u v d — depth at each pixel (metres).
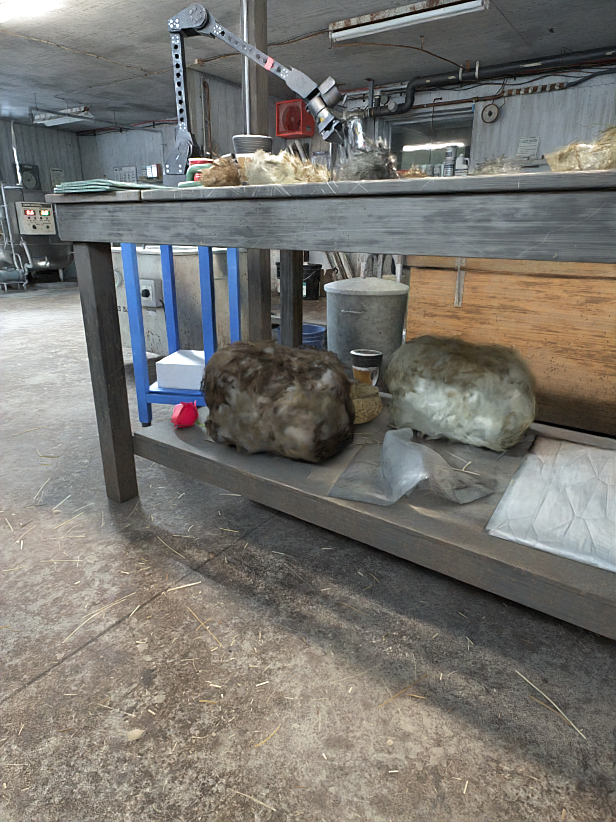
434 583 1.154
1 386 2.513
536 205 0.653
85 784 0.730
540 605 0.883
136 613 1.054
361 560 1.231
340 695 0.875
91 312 1.299
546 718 0.838
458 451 1.348
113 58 4.892
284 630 1.014
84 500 1.483
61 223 1.241
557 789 0.732
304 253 6.730
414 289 2.160
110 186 1.130
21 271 6.175
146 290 2.495
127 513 1.419
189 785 0.731
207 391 1.308
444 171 5.578
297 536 1.323
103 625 1.021
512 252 0.683
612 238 0.616
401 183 0.732
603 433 2.025
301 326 2.025
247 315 2.933
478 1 3.396
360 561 1.227
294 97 6.269
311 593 1.118
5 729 0.808
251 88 2.414
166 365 1.986
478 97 5.106
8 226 6.066
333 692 0.880
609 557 0.908
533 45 4.402
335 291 2.254
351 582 1.154
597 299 1.788
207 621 1.035
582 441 1.422
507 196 0.669
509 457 1.316
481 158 5.301
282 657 0.950
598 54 4.281
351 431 1.472
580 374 1.882
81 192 1.152
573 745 0.795
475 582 0.944
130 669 0.920
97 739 0.794
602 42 4.310
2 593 1.106
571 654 0.965
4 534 1.316
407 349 1.403
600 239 0.623
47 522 1.371
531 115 4.950
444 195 0.714
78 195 1.156
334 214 0.818
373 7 3.687
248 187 0.886
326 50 4.596
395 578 1.169
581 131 4.758
